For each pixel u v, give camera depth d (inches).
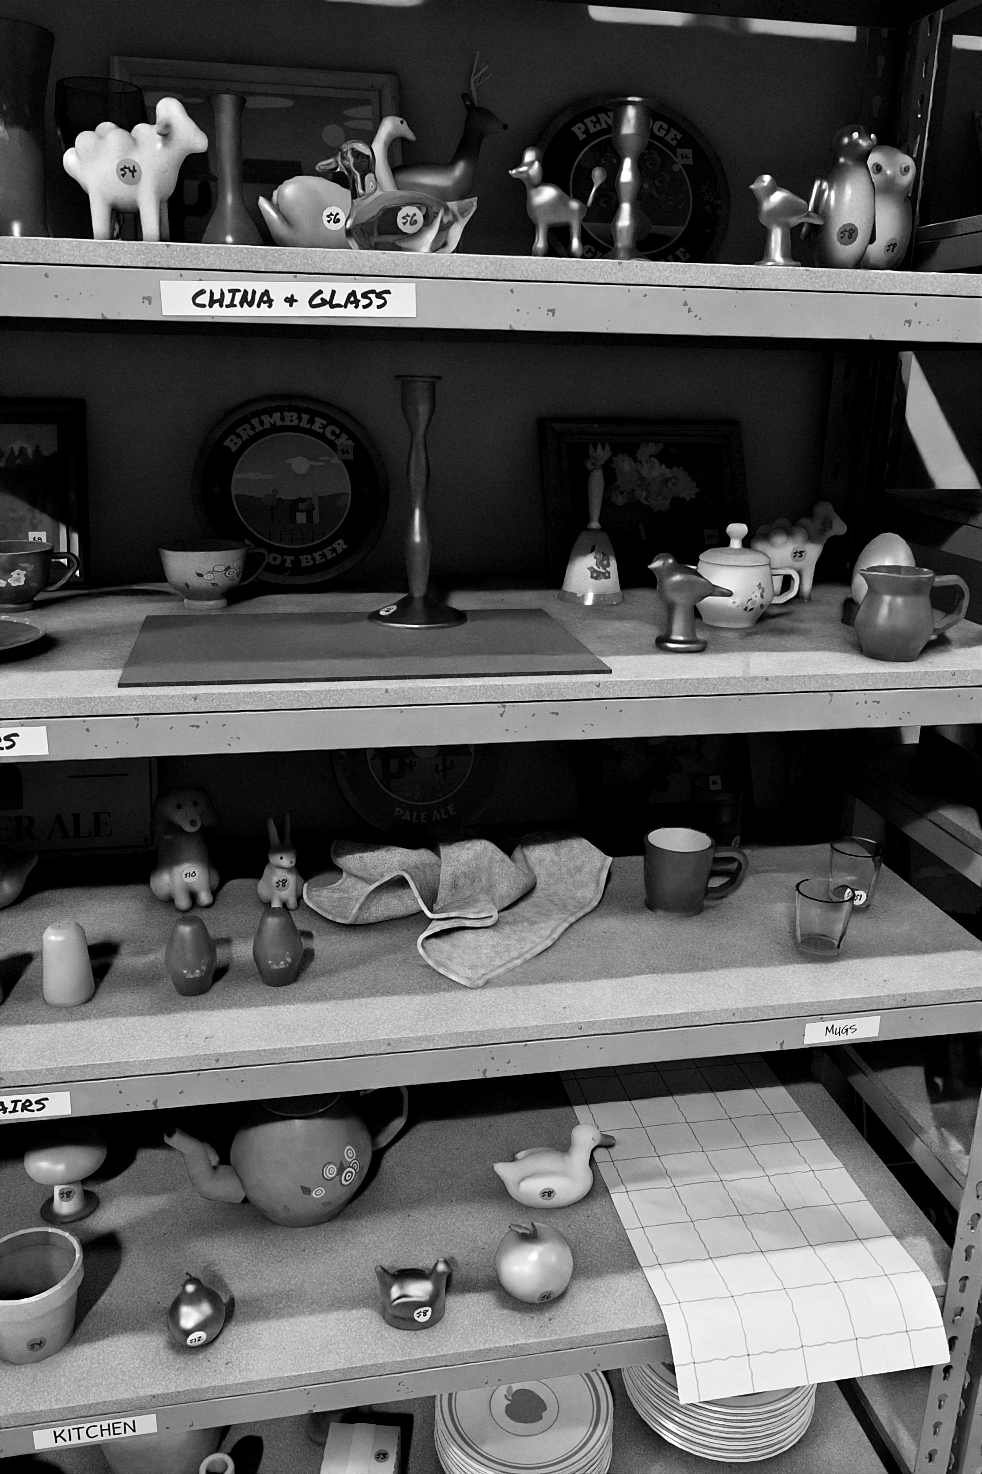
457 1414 53.49
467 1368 42.79
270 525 48.79
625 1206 49.99
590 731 35.84
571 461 51.63
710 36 48.43
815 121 50.27
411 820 53.42
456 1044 38.44
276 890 46.28
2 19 36.17
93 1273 45.76
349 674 34.85
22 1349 41.18
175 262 29.68
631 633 41.69
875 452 53.21
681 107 49.07
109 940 43.78
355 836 53.89
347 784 53.02
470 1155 53.06
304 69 45.48
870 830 61.98
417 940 44.28
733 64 48.94
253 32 45.29
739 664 37.61
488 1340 43.01
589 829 54.76
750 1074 59.57
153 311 29.90
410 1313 43.11
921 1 46.46
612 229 37.71
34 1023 38.23
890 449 53.78
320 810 55.75
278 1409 41.72
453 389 50.88
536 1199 49.26
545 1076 59.09
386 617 41.41
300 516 49.05
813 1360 44.11
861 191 36.98
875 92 48.76
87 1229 48.07
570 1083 58.50
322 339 49.23
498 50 47.10
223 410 49.36
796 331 33.21
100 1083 36.39
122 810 51.49
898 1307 45.28
